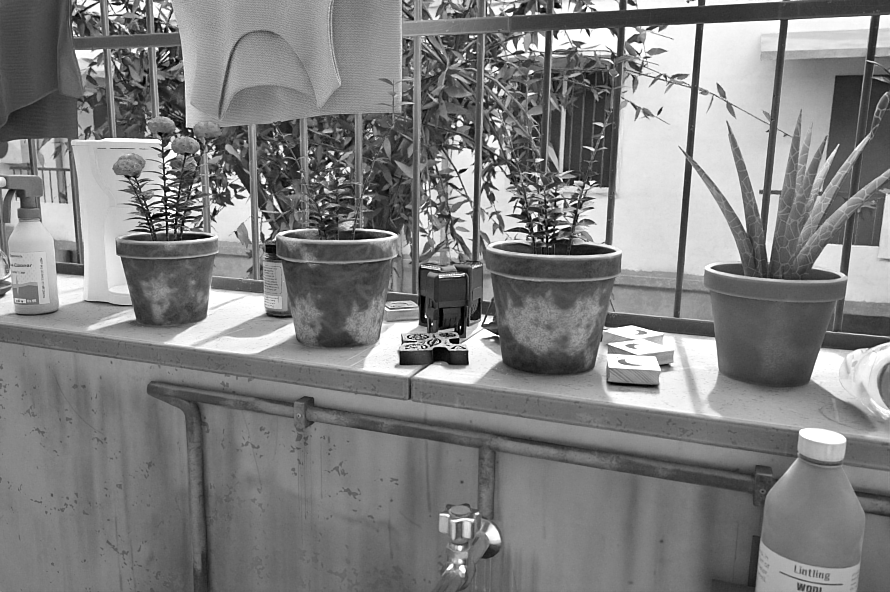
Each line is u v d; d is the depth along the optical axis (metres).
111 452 1.131
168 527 1.114
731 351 0.910
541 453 0.852
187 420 1.036
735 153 0.875
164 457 1.093
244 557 1.070
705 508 0.817
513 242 1.009
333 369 0.944
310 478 1.004
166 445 1.088
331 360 0.970
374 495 0.972
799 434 0.683
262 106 1.225
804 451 0.673
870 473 0.751
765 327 0.871
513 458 0.891
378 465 0.961
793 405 0.824
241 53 1.138
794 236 0.856
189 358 1.025
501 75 3.329
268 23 1.125
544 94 1.166
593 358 0.938
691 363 0.985
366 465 0.968
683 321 1.144
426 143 3.592
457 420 0.909
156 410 1.083
